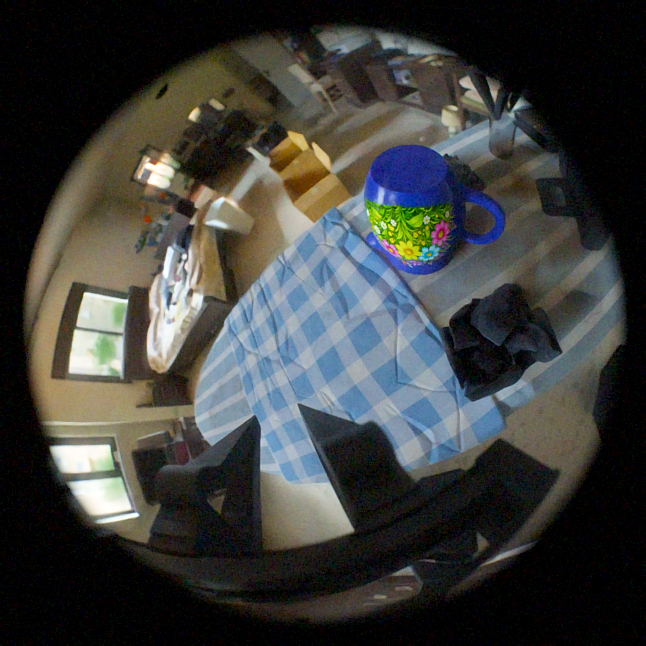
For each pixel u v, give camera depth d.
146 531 0.726
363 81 1.078
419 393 0.199
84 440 0.801
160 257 2.762
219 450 0.070
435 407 0.187
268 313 0.345
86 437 0.845
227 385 0.397
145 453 1.279
